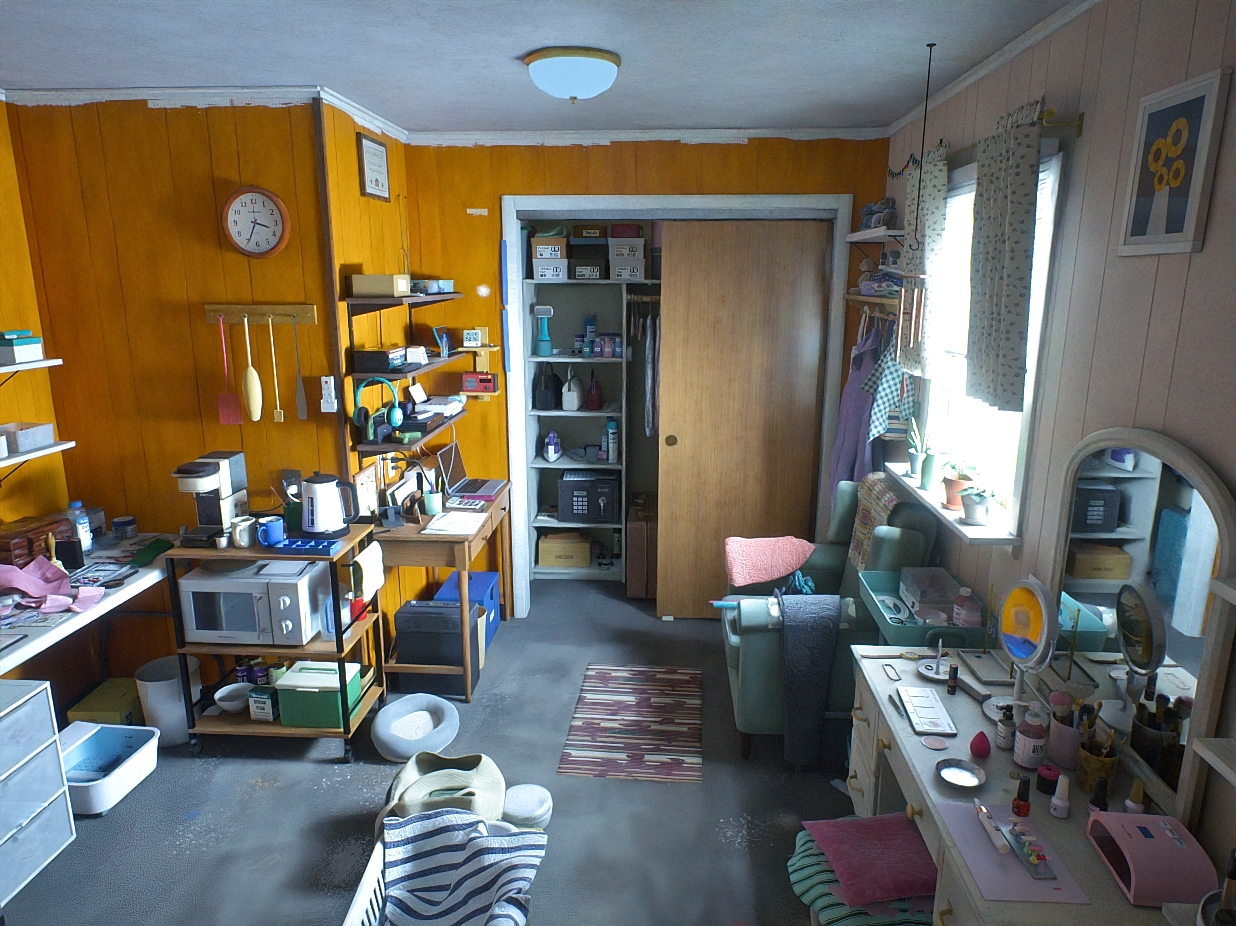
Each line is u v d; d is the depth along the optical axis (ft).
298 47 7.617
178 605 9.400
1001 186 6.716
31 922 7.326
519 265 12.744
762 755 9.892
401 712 10.458
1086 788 5.224
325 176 9.426
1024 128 6.385
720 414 12.914
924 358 9.010
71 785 8.517
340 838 8.424
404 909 6.983
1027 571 7.084
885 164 11.860
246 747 10.041
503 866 6.763
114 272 9.859
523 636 13.135
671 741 10.162
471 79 8.855
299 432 10.180
